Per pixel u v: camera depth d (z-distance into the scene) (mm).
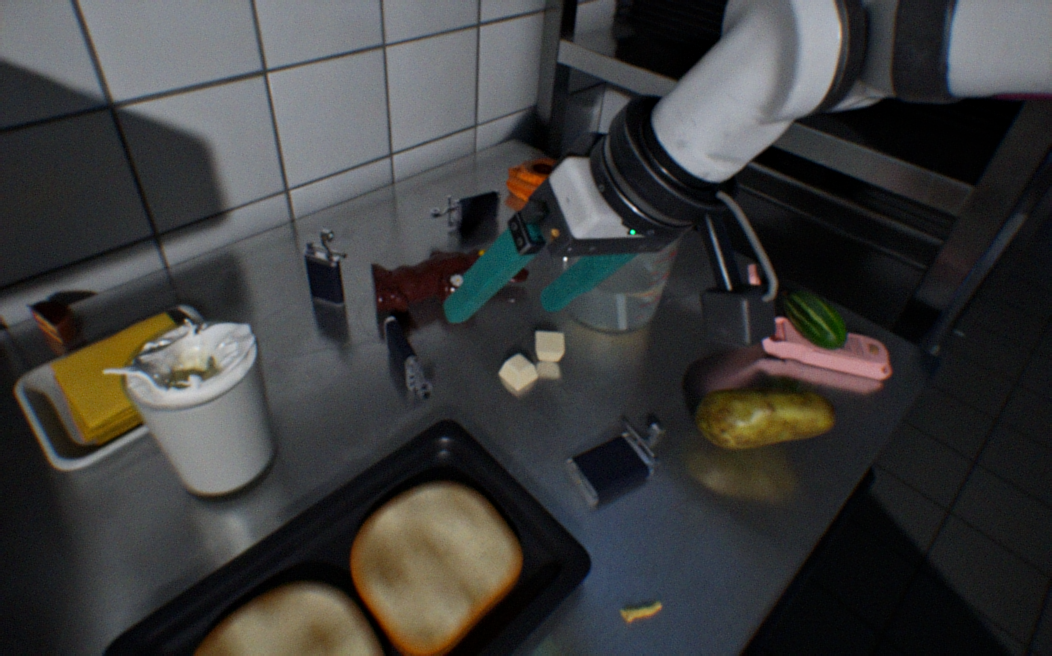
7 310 598
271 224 758
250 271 677
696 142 262
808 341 584
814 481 492
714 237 279
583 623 400
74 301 638
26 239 581
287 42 663
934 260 622
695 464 500
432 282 630
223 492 463
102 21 541
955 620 1232
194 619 383
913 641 1197
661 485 483
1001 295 2095
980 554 1346
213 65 622
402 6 738
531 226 323
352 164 798
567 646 388
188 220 682
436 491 455
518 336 612
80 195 595
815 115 699
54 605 395
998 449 1575
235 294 645
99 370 513
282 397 538
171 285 653
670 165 277
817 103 229
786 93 226
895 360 606
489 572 409
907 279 992
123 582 408
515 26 881
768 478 492
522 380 556
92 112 570
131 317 611
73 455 479
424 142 869
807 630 1205
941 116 661
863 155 637
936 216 1121
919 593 1272
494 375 569
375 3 712
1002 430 1625
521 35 897
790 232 1090
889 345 623
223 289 651
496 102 927
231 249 708
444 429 494
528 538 438
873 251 1052
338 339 598
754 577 428
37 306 573
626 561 433
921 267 1011
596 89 1085
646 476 482
